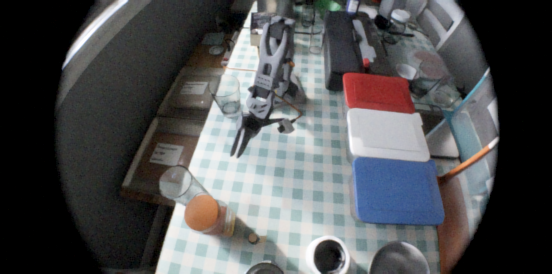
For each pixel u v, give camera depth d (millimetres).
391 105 469
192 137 867
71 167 541
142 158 809
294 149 529
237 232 418
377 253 346
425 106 592
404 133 423
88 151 615
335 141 542
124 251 796
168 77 1069
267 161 510
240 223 428
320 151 525
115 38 674
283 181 481
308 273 374
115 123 736
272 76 425
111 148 724
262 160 511
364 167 382
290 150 527
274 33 392
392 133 423
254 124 413
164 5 931
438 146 510
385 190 355
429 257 377
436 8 1310
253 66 715
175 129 918
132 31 756
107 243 695
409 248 346
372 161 389
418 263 336
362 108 465
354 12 818
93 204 637
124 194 745
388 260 376
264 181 481
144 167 785
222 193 465
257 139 546
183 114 967
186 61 1238
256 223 428
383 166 382
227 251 397
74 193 550
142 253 928
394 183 362
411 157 392
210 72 1132
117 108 739
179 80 1094
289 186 474
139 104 866
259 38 677
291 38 416
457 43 1366
